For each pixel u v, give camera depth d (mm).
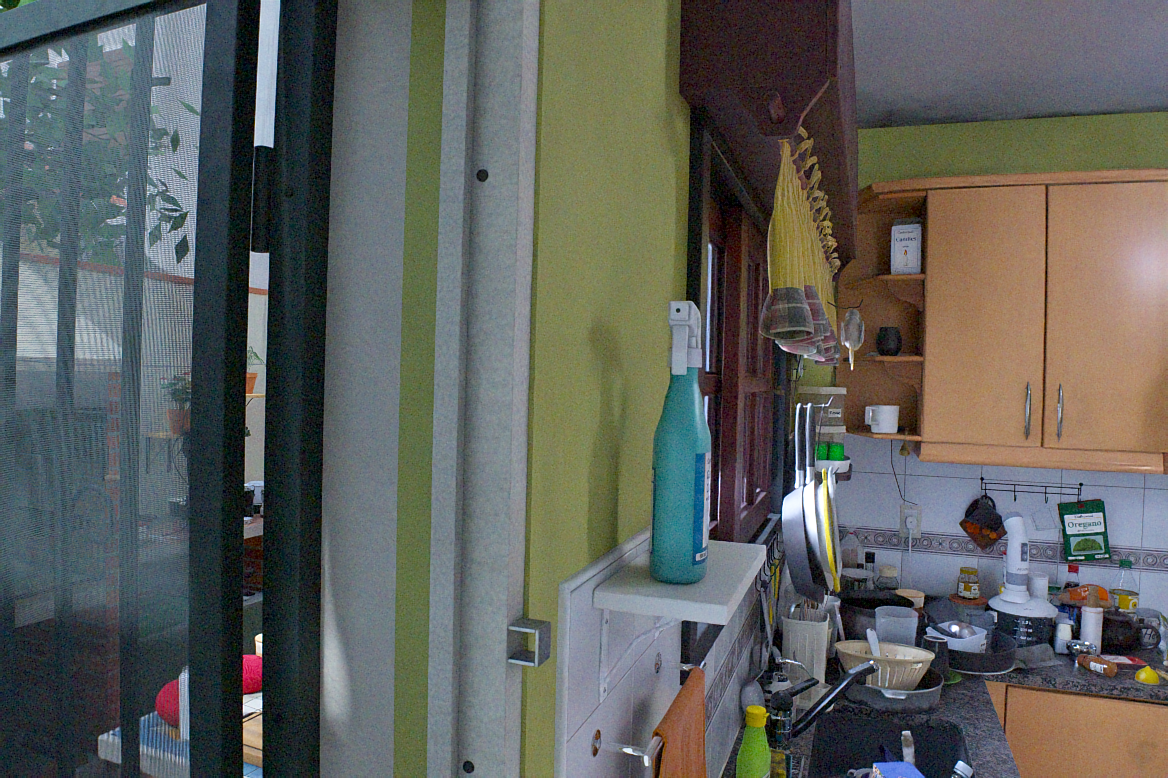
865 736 1849
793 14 952
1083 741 2014
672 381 759
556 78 618
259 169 643
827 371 2677
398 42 640
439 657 576
